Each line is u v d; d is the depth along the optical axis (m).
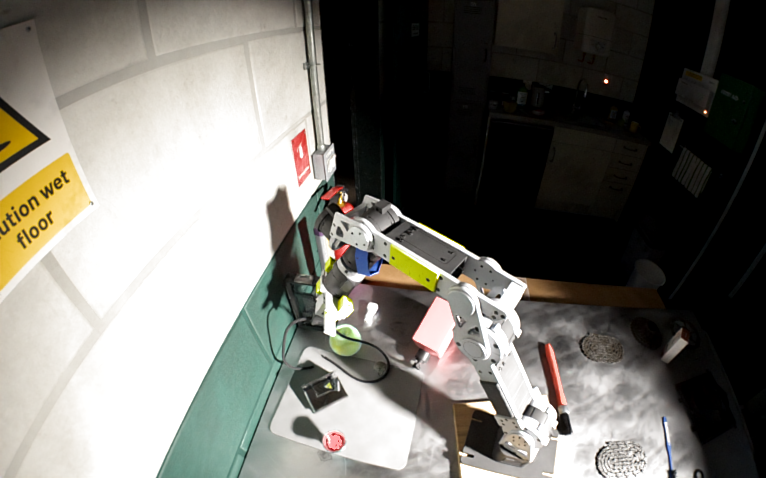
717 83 1.189
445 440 0.609
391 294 0.951
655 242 1.804
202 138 0.411
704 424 0.501
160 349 0.354
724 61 1.133
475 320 0.394
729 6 0.938
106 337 0.265
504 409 0.451
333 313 0.546
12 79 0.125
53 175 0.189
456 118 2.600
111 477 0.234
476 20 2.049
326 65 2.353
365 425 0.637
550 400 0.660
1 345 0.137
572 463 0.530
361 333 0.842
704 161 1.480
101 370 0.253
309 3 0.614
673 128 1.794
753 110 0.949
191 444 0.400
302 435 0.614
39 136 0.167
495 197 2.776
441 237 0.461
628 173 2.368
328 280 0.580
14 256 0.155
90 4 0.176
